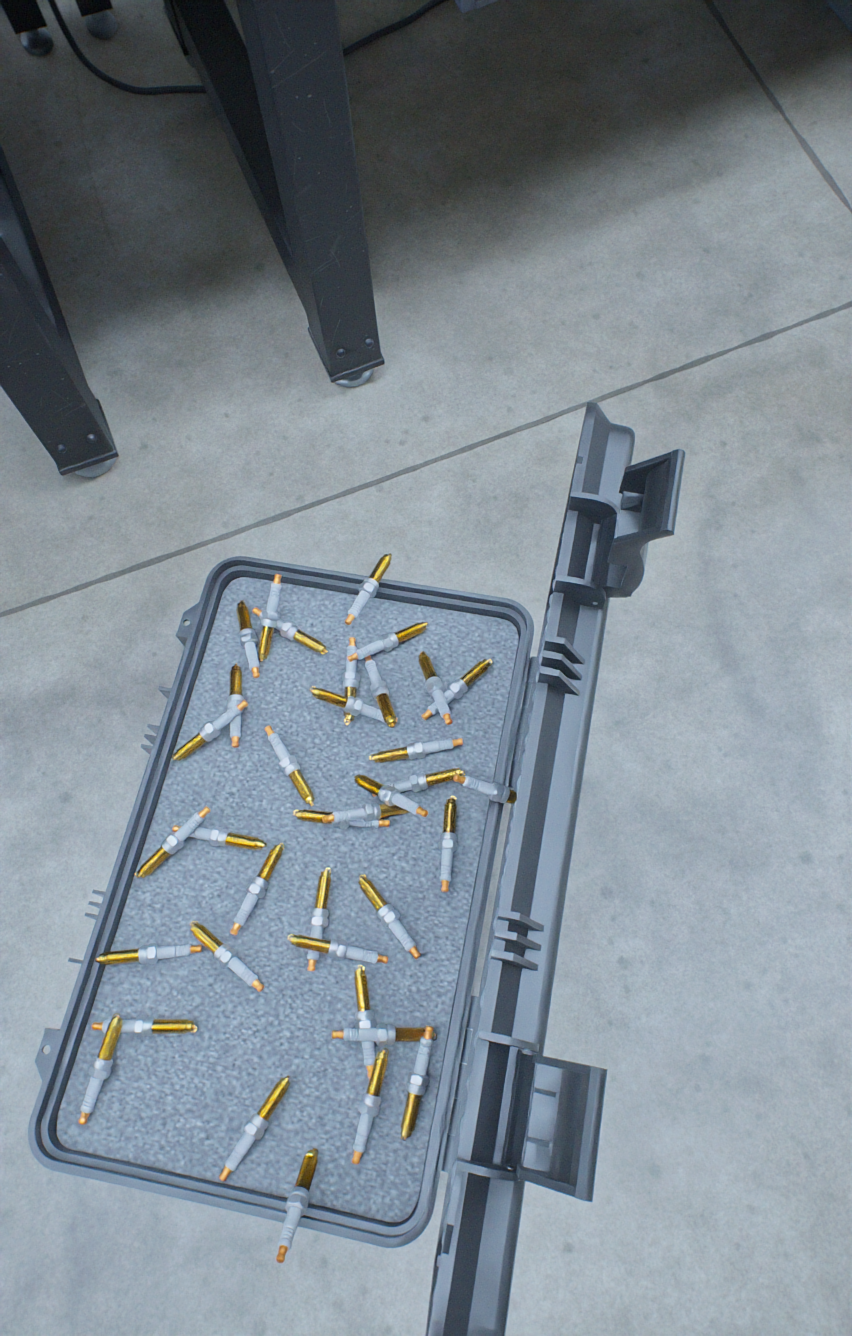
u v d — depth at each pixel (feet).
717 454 3.474
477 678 2.738
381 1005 2.456
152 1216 2.699
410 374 3.668
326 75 2.524
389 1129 2.356
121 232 3.981
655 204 3.895
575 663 1.685
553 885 1.551
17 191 3.826
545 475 3.481
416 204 3.961
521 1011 1.485
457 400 3.615
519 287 3.786
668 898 2.928
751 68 4.110
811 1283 2.577
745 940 2.875
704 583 3.296
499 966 1.478
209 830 2.606
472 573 3.355
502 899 1.513
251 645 2.789
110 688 3.266
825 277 3.723
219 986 2.493
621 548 1.550
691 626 3.242
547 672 1.600
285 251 3.500
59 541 3.480
